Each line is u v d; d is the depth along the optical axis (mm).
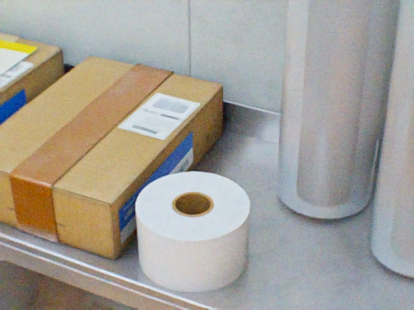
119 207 765
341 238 811
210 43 928
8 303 1205
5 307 1198
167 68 974
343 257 787
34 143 830
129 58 993
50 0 1001
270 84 920
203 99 901
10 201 807
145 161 802
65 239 800
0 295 1219
